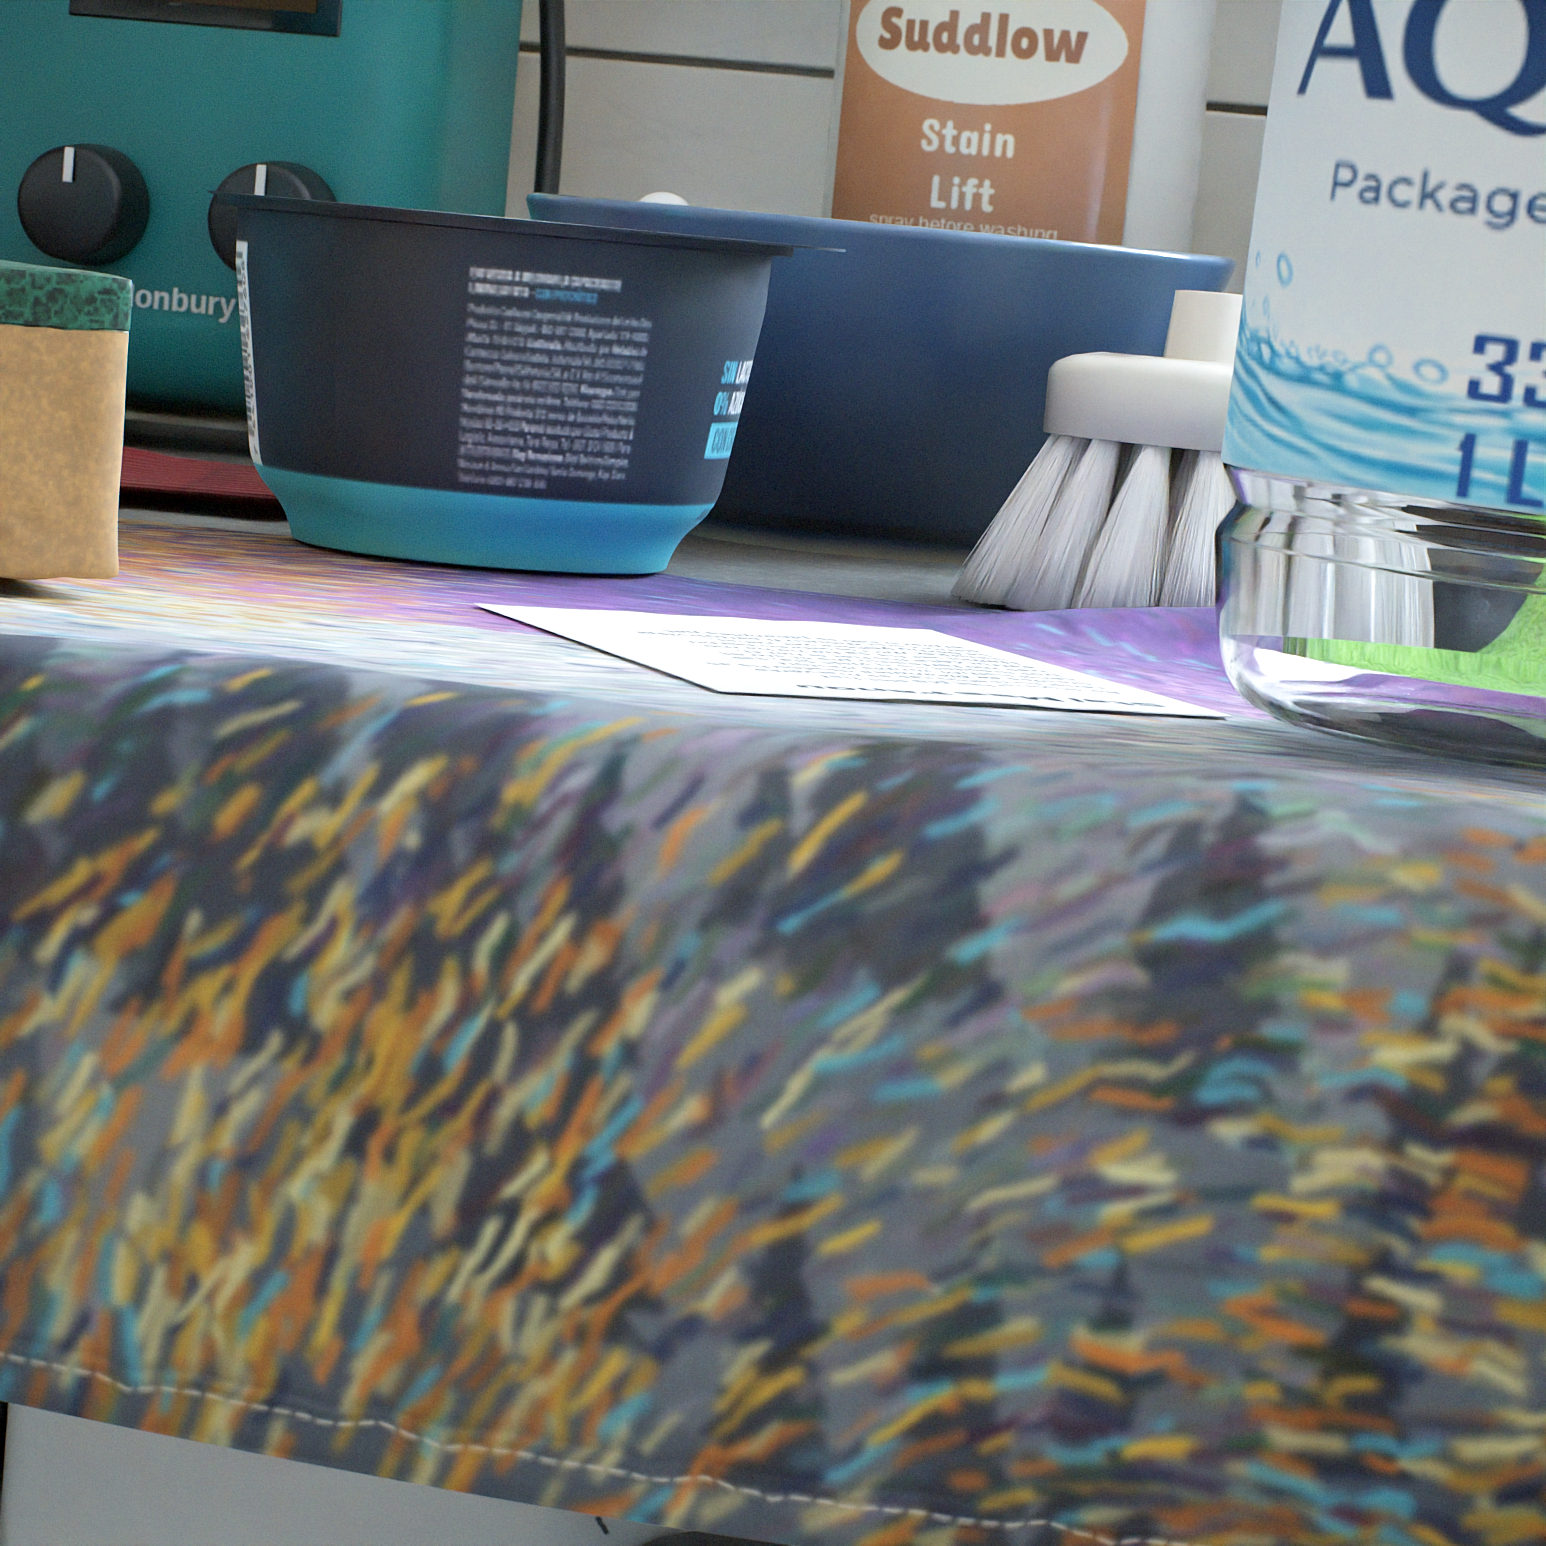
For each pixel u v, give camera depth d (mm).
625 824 549
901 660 684
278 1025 559
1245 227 1134
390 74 1033
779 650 682
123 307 660
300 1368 563
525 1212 554
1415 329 580
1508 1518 540
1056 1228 544
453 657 632
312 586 725
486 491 768
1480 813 542
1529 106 571
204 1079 561
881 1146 545
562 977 550
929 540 925
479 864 552
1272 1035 538
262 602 689
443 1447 560
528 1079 552
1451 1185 537
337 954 556
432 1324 558
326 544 789
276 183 1023
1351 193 587
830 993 544
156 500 898
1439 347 578
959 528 922
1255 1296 542
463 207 1065
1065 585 799
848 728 585
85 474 661
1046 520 813
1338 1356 541
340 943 556
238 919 559
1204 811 542
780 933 545
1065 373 813
